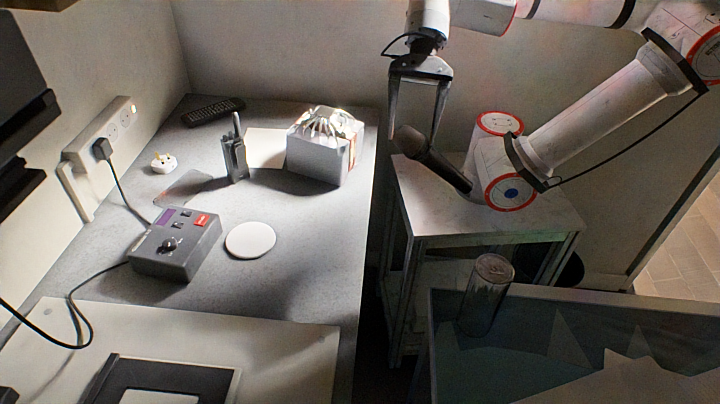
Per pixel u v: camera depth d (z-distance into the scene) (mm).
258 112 1320
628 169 1469
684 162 1431
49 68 828
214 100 1363
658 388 673
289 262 898
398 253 1852
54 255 884
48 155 844
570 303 784
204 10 1253
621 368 693
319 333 757
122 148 1080
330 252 921
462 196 1204
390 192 1396
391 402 1494
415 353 1507
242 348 732
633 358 710
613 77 869
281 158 1148
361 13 1214
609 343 728
